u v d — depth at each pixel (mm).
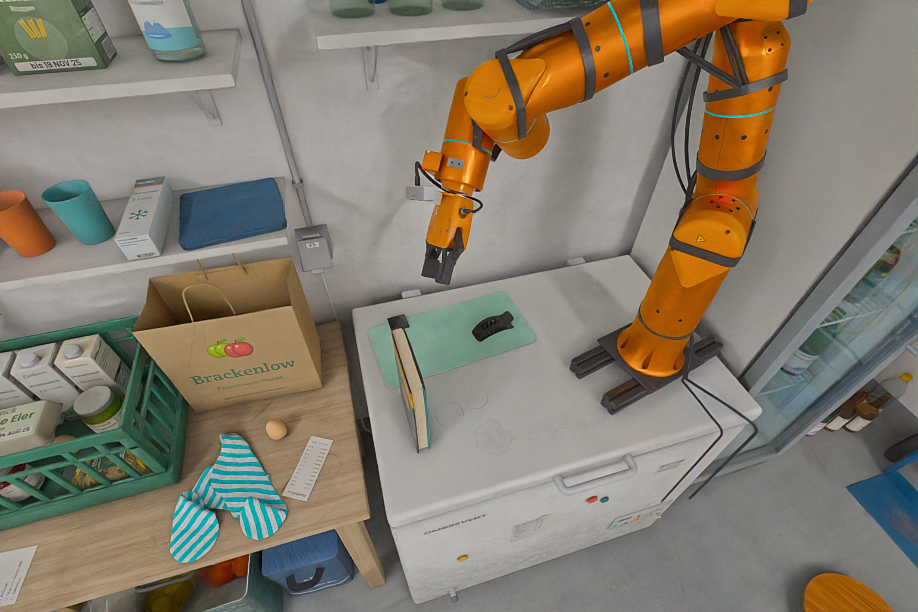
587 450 971
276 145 984
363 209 1158
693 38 623
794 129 892
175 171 962
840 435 1941
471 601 1507
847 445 1909
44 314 1112
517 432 1000
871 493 1763
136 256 818
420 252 1313
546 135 823
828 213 861
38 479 986
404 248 1286
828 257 878
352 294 1353
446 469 939
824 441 1921
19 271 799
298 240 1111
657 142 1275
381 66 931
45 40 624
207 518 945
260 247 874
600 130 1193
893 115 732
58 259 822
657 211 1333
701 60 686
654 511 1444
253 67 868
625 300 1291
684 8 587
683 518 1697
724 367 1128
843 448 1899
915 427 1882
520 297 1297
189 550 918
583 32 623
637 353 1050
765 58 662
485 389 1078
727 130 739
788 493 1765
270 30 835
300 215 1119
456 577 1349
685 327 948
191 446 1079
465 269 1414
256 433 1104
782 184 939
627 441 986
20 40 618
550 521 1205
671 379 1045
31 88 612
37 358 980
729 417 1031
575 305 1276
